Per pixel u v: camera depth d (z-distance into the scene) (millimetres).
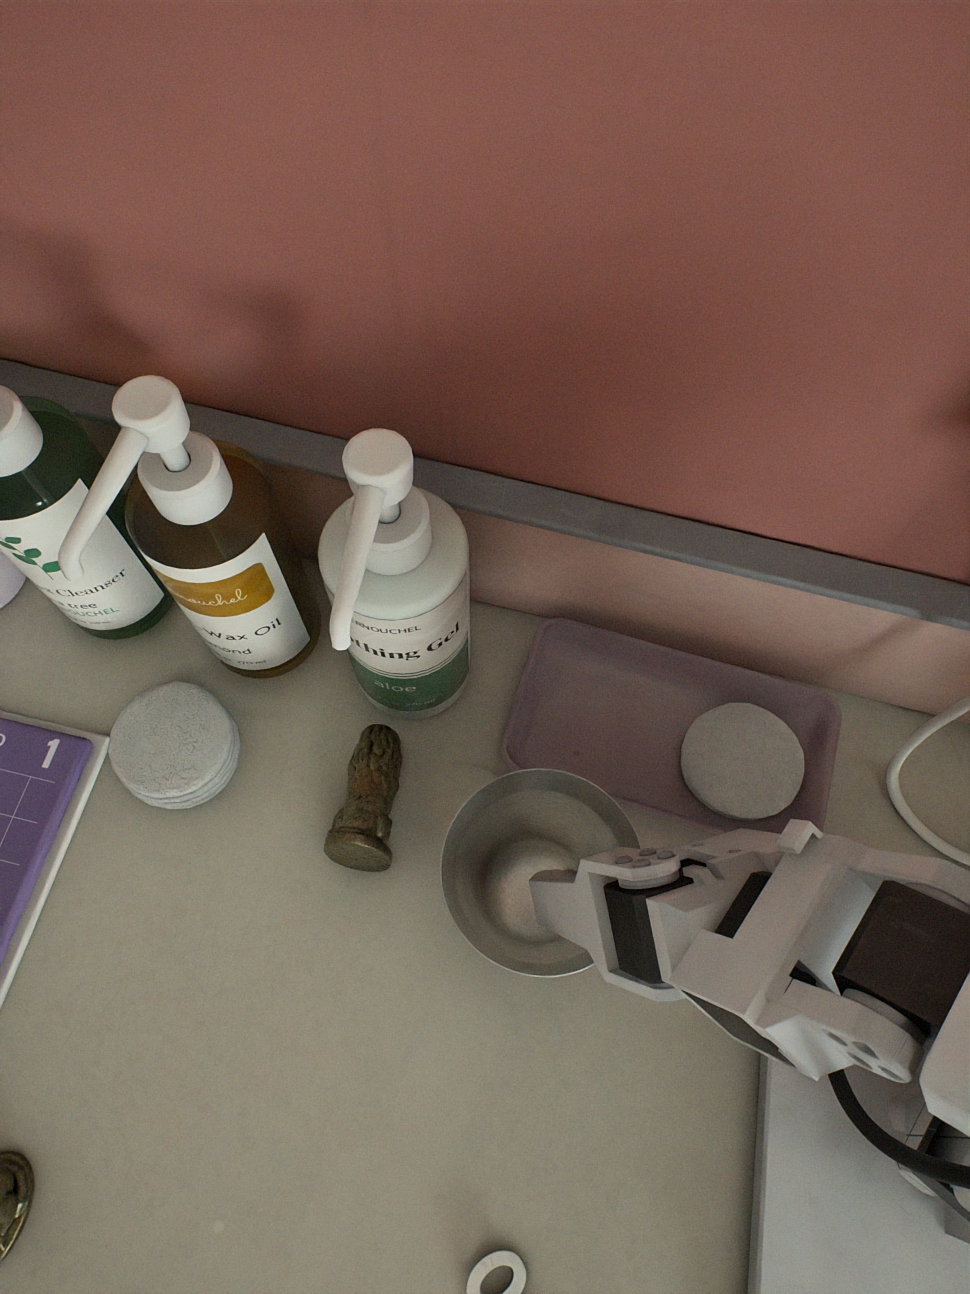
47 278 349
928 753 435
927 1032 209
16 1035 386
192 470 322
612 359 305
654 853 299
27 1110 375
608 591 417
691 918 270
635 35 207
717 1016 258
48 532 361
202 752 410
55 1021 388
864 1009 211
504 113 234
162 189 290
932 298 249
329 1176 365
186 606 377
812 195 231
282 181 274
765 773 418
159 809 424
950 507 326
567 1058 382
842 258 245
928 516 334
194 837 419
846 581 364
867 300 255
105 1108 375
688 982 257
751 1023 234
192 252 313
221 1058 382
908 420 293
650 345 294
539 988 393
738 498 356
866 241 239
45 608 466
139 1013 389
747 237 248
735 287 264
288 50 234
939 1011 203
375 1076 380
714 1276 352
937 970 208
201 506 327
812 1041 227
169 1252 355
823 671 431
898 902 221
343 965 397
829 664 423
